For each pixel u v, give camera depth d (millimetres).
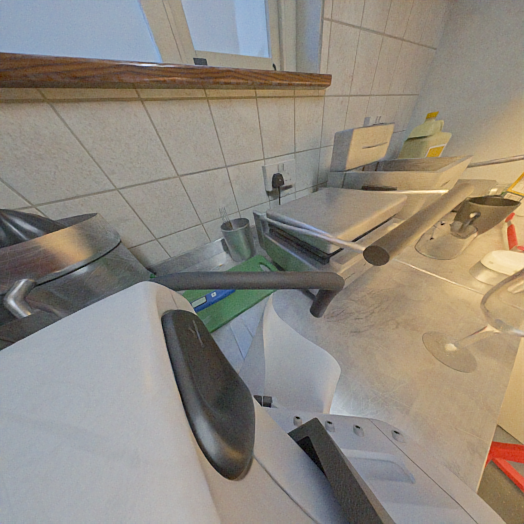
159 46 337
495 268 273
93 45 311
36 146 259
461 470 141
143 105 301
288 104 448
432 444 155
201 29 379
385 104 669
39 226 214
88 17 294
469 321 243
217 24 389
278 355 241
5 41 266
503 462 473
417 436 161
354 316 279
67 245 208
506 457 450
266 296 344
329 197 368
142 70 261
